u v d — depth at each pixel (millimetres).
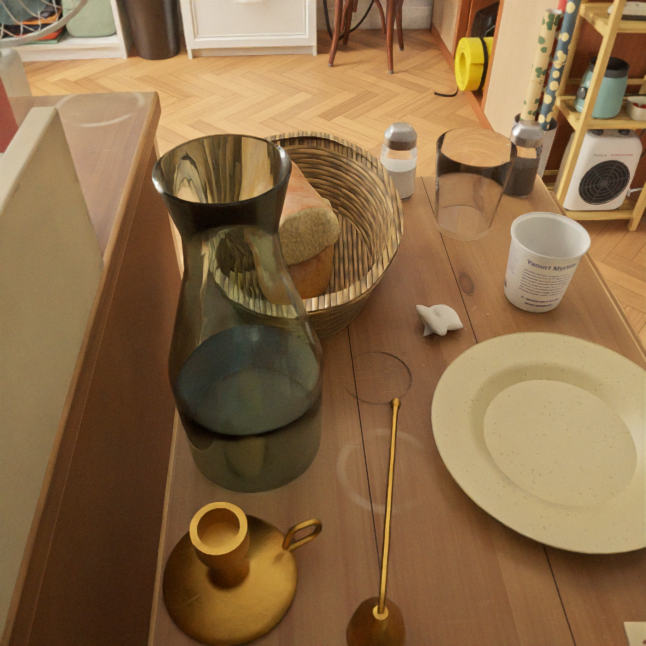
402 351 514
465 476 411
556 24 1542
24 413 283
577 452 438
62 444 325
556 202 719
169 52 2798
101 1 2705
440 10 2855
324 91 2566
